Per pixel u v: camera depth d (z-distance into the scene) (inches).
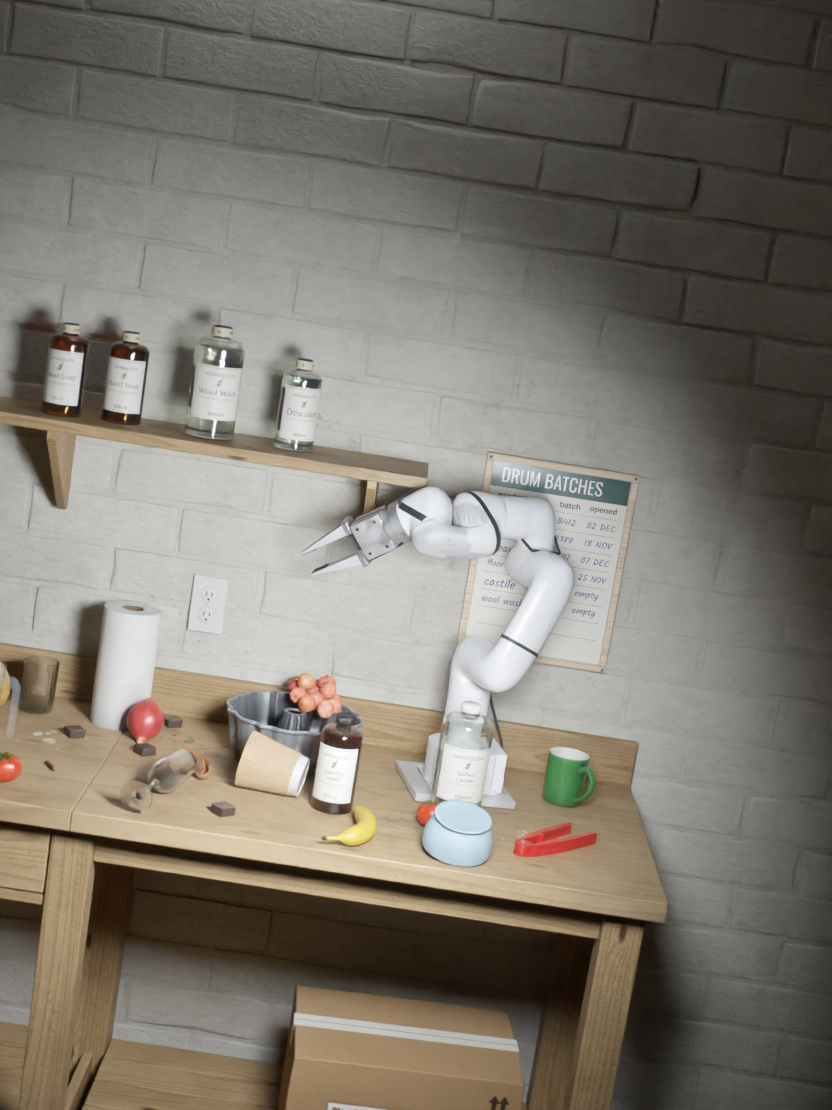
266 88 130.97
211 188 132.33
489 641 128.74
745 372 133.94
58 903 117.37
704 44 129.71
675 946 142.35
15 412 127.56
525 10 129.52
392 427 135.28
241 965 143.45
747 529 136.11
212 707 138.76
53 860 116.83
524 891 114.84
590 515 135.72
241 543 137.15
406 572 137.33
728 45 129.68
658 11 129.48
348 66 130.54
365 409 135.08
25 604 138.42
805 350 133.58
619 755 138.72
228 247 133.12
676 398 134.42
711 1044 143.77
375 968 143.42
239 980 143.68
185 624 138.59
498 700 138.98
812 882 141.09
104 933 139.56
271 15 129.99
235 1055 144.92
